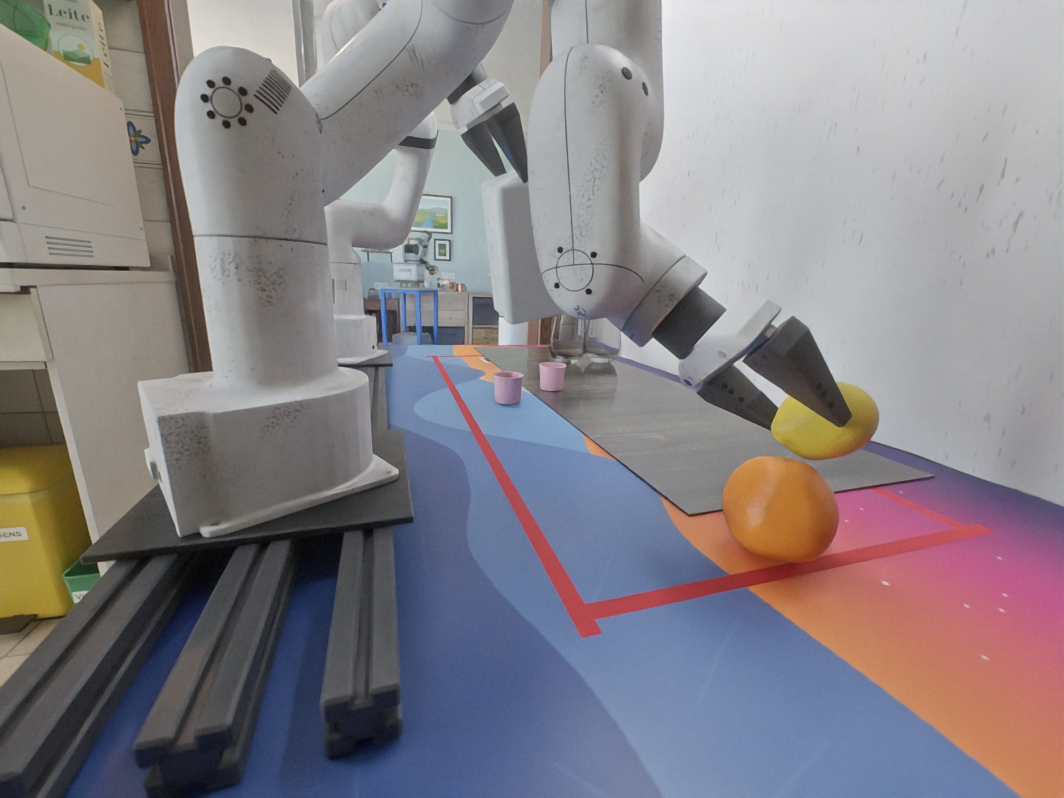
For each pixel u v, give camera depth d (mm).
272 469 271
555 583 281
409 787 164
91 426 979
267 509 273
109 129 1093
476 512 363
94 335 997
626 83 258
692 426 606
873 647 239
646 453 500
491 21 331
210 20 2970
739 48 765
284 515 279
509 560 302
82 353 958
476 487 407
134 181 1191
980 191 470
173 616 240
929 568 312
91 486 973
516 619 249
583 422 603
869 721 197
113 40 1178
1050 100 415
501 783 167
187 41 1281
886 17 545
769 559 315
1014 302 445
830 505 283
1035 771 178
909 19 520
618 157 261
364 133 370
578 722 192
